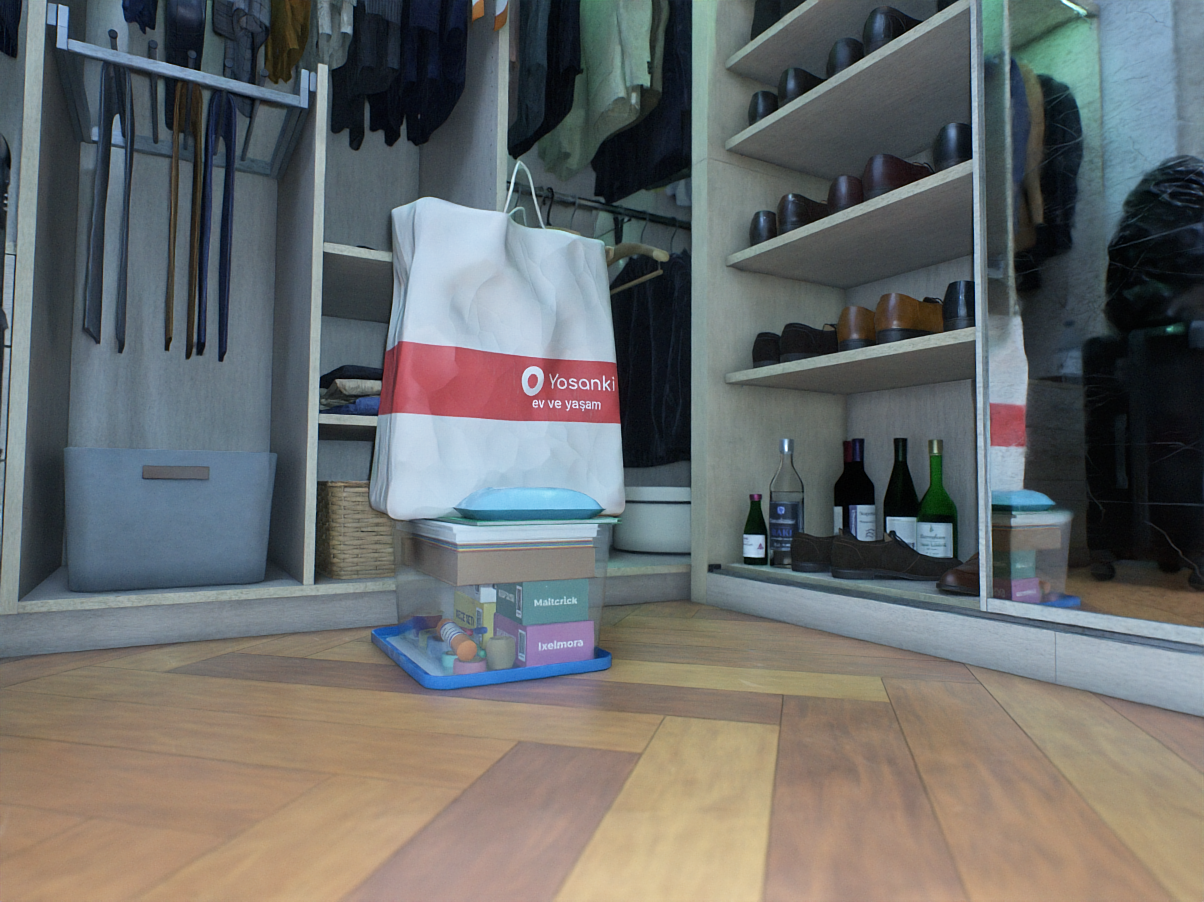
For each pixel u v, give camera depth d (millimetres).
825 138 1755
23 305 1172
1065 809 646
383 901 495
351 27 1516
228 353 1836
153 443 1750
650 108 1936
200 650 1227
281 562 1618
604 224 2392
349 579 1453
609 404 1323
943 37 1358
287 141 1626
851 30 1671
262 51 1903
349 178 1998
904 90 1540
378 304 1818
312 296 1390
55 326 1429
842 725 868
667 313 1958
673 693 996
